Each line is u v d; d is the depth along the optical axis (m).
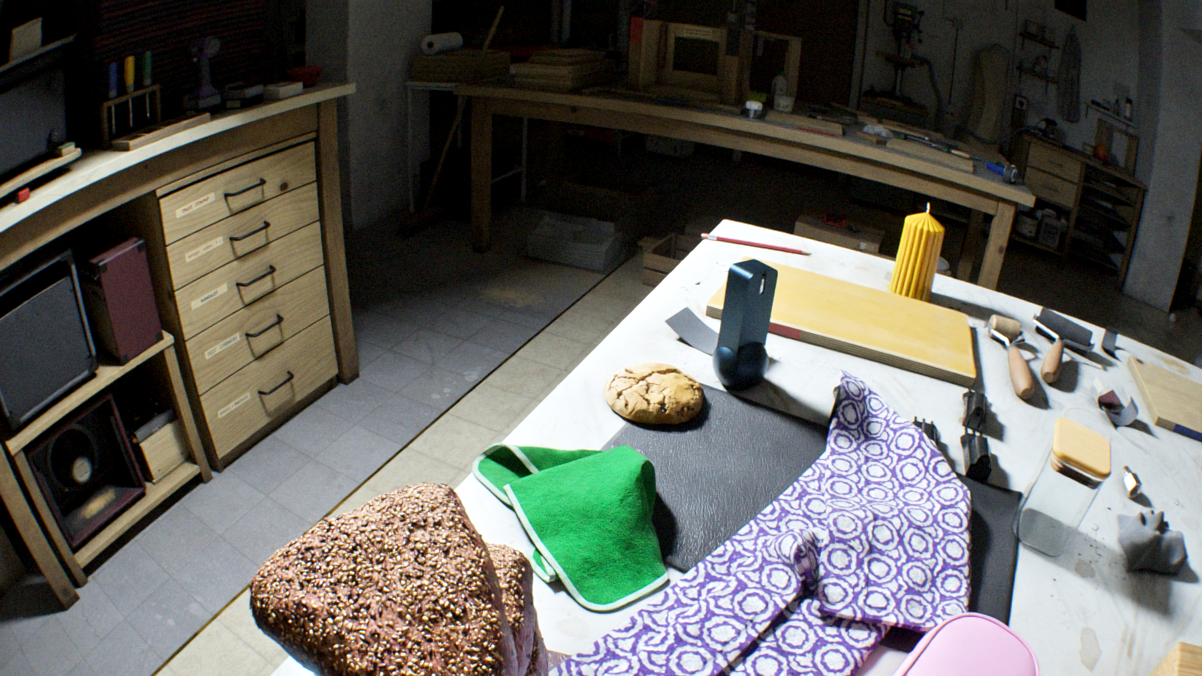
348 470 1.752
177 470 1.546
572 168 4.550
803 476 0.547
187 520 1.479
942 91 4.124
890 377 0.706
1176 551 0.394
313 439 1.853
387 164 3.407
